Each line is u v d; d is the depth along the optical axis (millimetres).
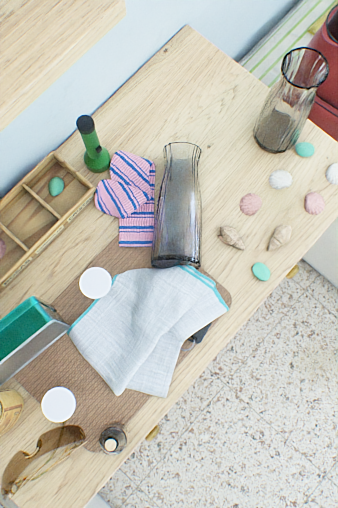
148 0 796
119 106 912
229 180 883
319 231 864
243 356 1600
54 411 744
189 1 907
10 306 829
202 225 864
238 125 906
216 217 867
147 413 794
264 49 1281
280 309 1634
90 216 865
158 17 859
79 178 846
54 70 401
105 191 866
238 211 870
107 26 417
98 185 848
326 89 1068
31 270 843
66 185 872
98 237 857
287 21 1303
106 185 865
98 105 910
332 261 1503
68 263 846
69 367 806
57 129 854
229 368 1591
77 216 862
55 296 834
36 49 396
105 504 1471
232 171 886
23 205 863
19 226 855
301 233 863
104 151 856
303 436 1548
